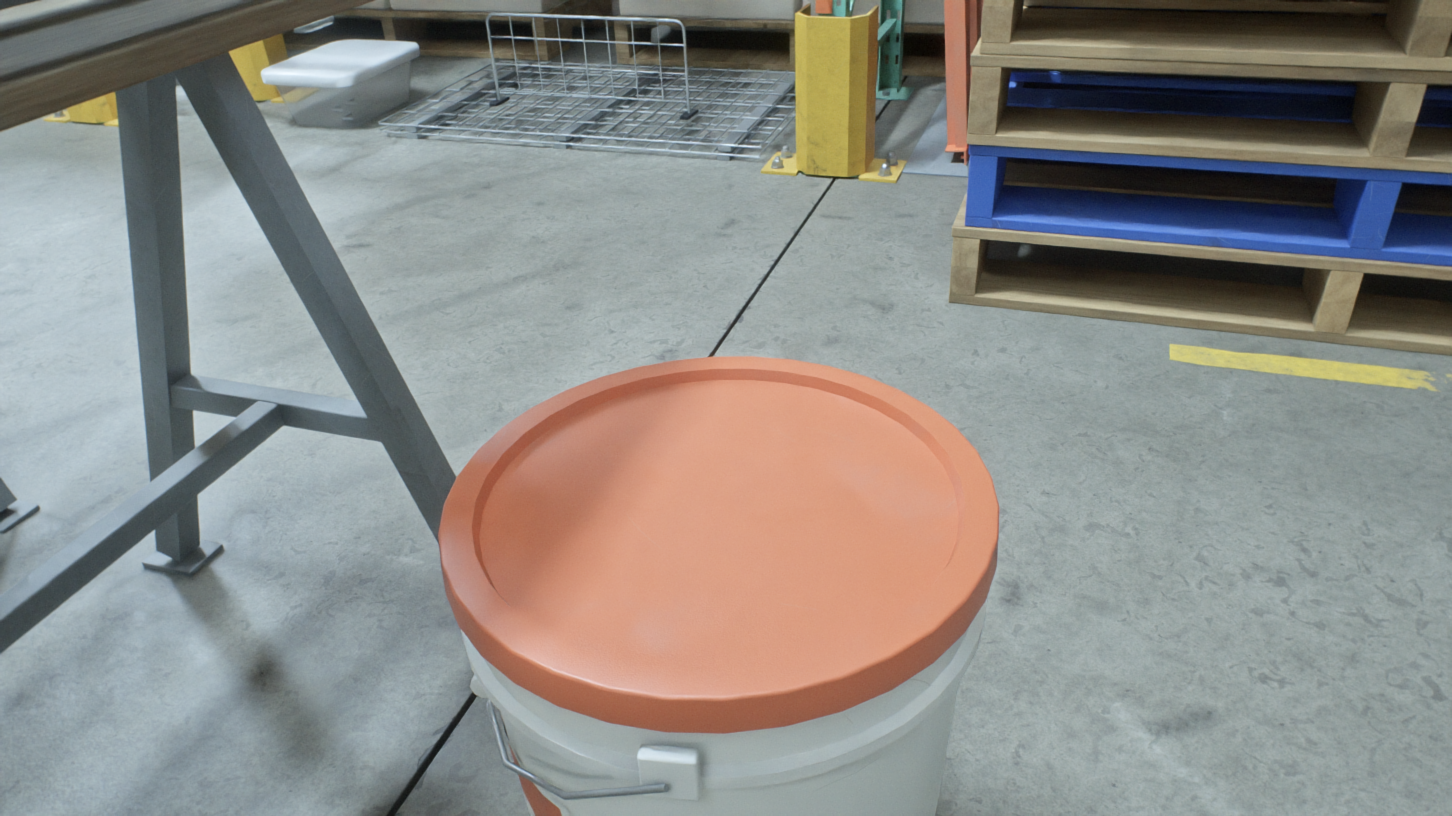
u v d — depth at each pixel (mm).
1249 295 1527
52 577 756
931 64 2688
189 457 882
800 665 477
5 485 1209
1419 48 1228
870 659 478
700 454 635
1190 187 1611
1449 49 1252
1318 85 1626
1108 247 1463
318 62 2483
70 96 427
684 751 481
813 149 2037
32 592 743
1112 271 1614
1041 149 1429
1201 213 1482
